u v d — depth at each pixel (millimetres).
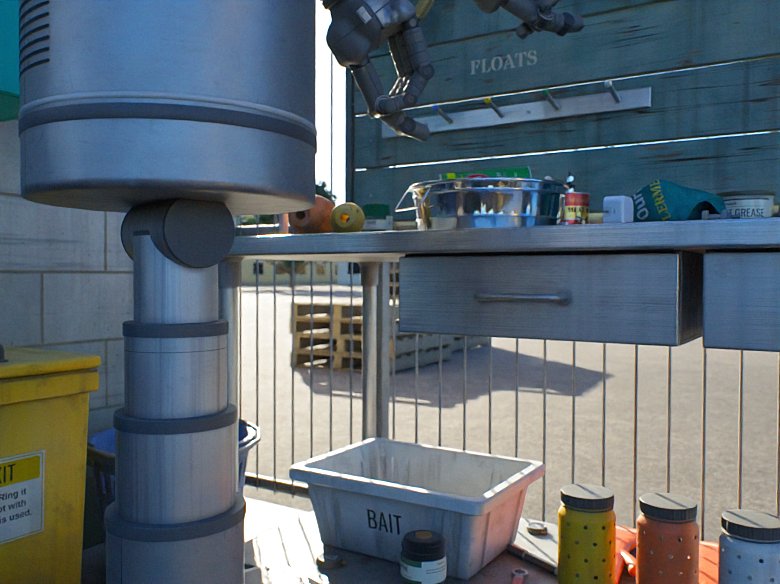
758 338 930
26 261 1934
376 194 1963
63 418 1510
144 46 722
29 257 1941
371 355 1890
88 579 1892
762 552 1029
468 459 1626
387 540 1423
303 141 843
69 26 732
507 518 1461
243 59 761
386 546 1427
